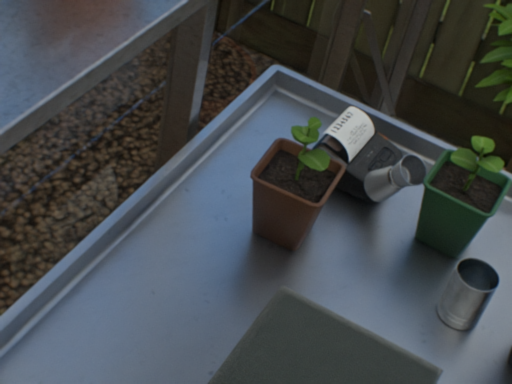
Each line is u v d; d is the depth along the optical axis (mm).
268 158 1013
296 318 956
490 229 1129
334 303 988
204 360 899
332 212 1098
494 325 1007
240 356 906
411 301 1011
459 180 1056
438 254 1077
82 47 449
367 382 911
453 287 968
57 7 471
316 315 965
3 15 457
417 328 983
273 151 1023
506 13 1646
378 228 1092
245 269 1001
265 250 1028
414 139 1205
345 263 1037
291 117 1226
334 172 1026
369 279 1025
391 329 975
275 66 1257
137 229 1016
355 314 981
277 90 1267
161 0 495
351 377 912
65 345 881
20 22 455
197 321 934
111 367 872
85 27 462
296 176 1001
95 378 860
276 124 1208
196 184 1090
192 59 1048
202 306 950
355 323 966
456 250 1061
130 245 996
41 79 423
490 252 1097
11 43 440
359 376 915
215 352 909
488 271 985
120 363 878
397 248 1072
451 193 1038
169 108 1111
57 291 921
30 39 446
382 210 1118
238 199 1084
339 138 1089
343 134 1097
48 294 904
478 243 1105
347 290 1006
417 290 1026
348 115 1130
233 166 1127
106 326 908
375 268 1040
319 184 1007
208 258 1003
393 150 1145
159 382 870
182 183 1087
